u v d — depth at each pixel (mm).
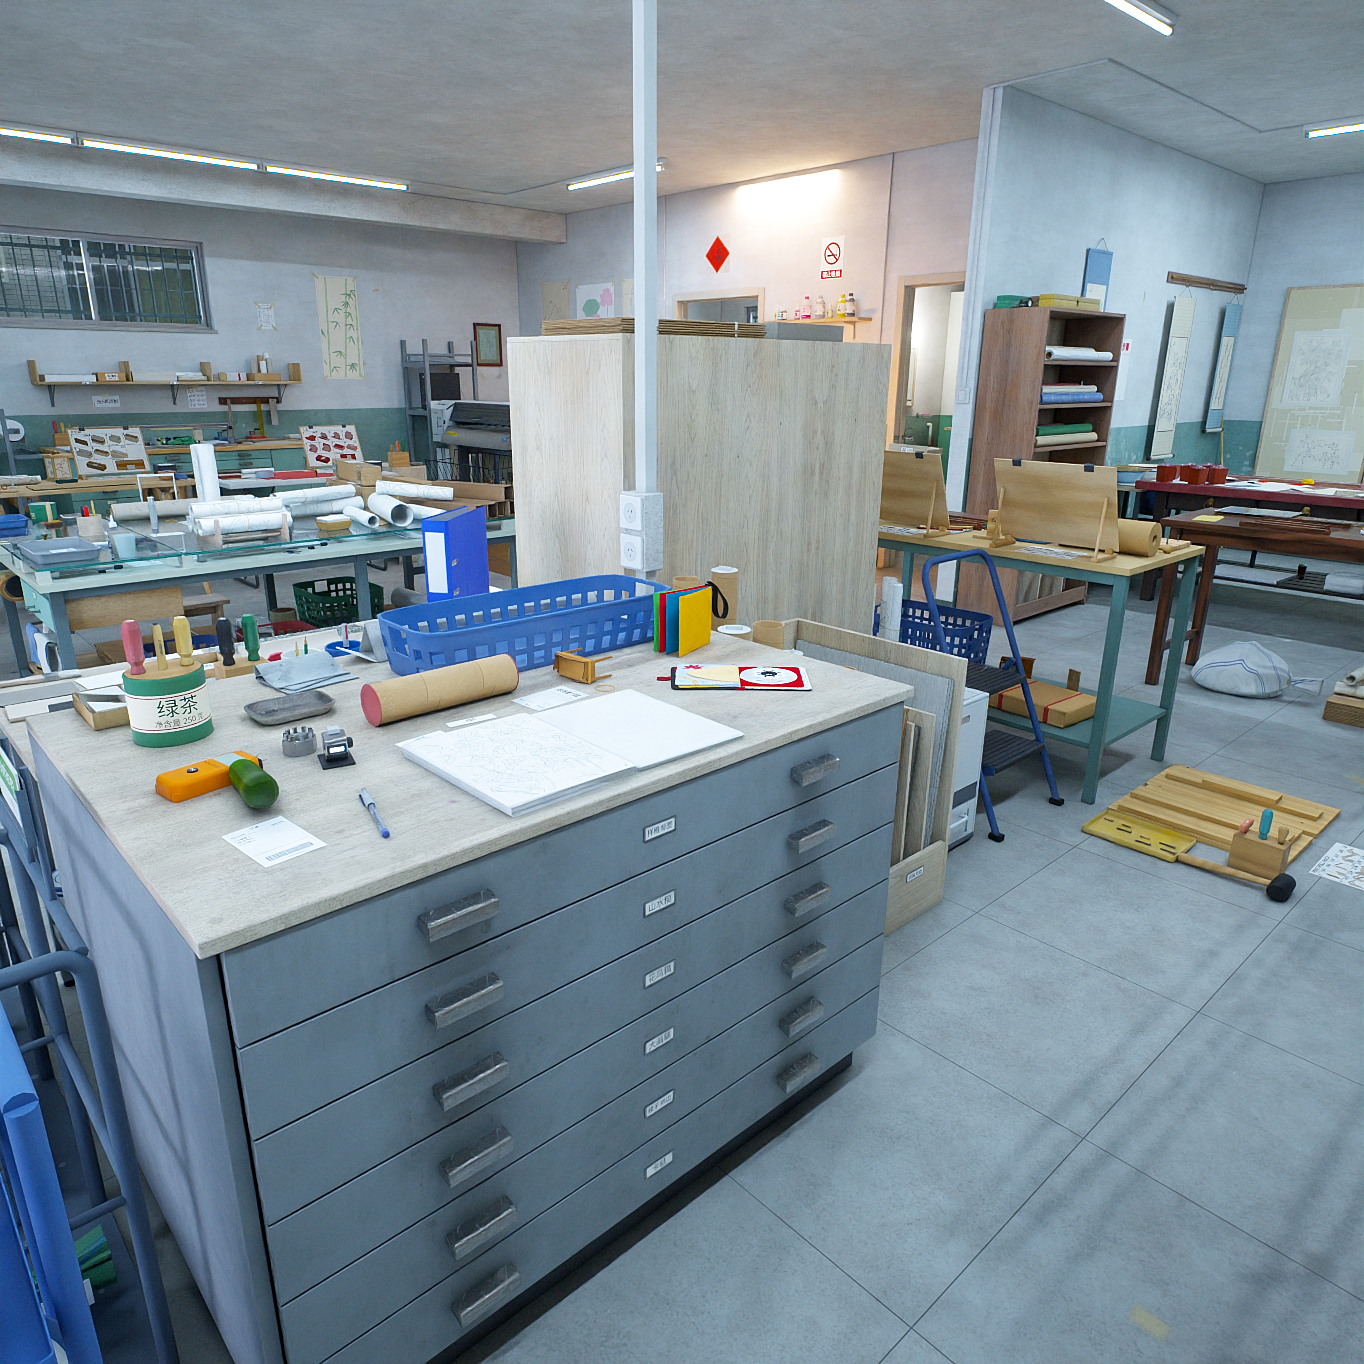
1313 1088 2070
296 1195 1151
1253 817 3256
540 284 10031
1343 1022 2282
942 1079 2089
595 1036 1447
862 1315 1565
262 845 1194
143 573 3482
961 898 2810
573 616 1929
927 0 3999
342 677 1839
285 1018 1085
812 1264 1654
